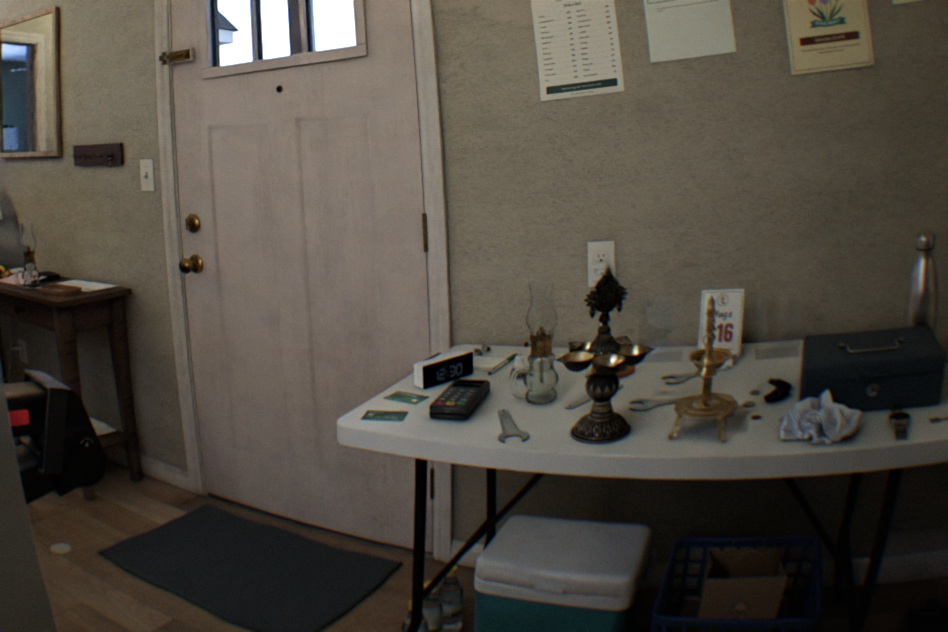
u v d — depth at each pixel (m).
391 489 1.844
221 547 1.854
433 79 1.862
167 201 2.401
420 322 1.847
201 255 2.317
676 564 1.325
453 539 1.707
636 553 1.126
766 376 1.102
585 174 1.624
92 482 0.638
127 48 2.587
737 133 1.413
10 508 0.390
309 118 2.104
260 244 2.178
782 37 1.360
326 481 1.974
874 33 1.223
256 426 2.146
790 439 0.818
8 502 0.390
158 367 2.414
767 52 1.381
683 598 1.249
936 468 0.974
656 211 1.512
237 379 2.202
